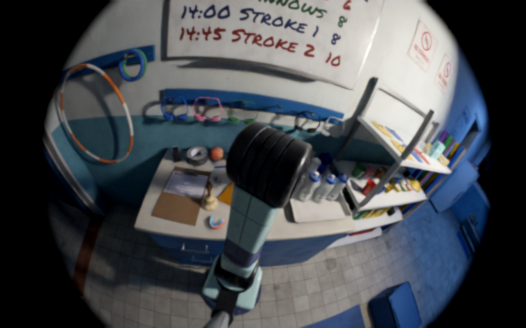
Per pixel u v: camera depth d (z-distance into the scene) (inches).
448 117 35.28
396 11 15.28
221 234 23.68
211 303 35.16
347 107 32.94
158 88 24.76
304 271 50.35
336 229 28.45
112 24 12.06
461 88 25.10
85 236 32.86
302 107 31.37
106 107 23.55
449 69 21.52
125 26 13.75
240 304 18.15
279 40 21.82
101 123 25.67
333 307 40.16
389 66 25.14
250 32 20.39
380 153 45.38
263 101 29.67
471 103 28.73
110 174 37.84
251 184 7.68
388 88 27.94
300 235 26.37
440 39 16.12
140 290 31.05
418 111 32.41
